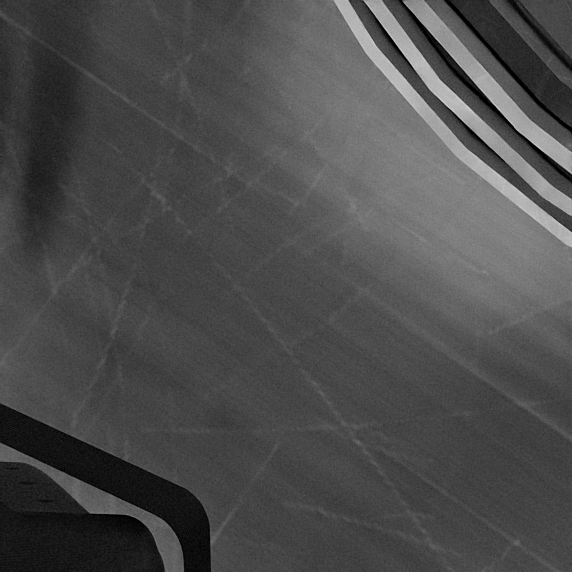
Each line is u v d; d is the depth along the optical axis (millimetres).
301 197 211
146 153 213
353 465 208
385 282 209
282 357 210
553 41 129
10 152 215
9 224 214
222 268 211
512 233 208
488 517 206
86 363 212
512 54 120
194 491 210
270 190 211
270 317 210
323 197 211
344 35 212
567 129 118
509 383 207
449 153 209
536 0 136
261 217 211
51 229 214
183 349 211
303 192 211
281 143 212
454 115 152
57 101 215
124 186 213
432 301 208
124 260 213
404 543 207
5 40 216
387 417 208
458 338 208
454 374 208
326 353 209
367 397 208
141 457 211
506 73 118
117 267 213
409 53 135
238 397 210
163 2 214
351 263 210
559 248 207
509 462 206
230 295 211
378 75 211
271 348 210
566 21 139
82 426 212
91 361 212
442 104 152
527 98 118
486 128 134
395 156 210
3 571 120
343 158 211
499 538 206
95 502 211
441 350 208
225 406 210
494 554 206
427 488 207
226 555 209
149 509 131
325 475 208
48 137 215
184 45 214
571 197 133
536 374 207
